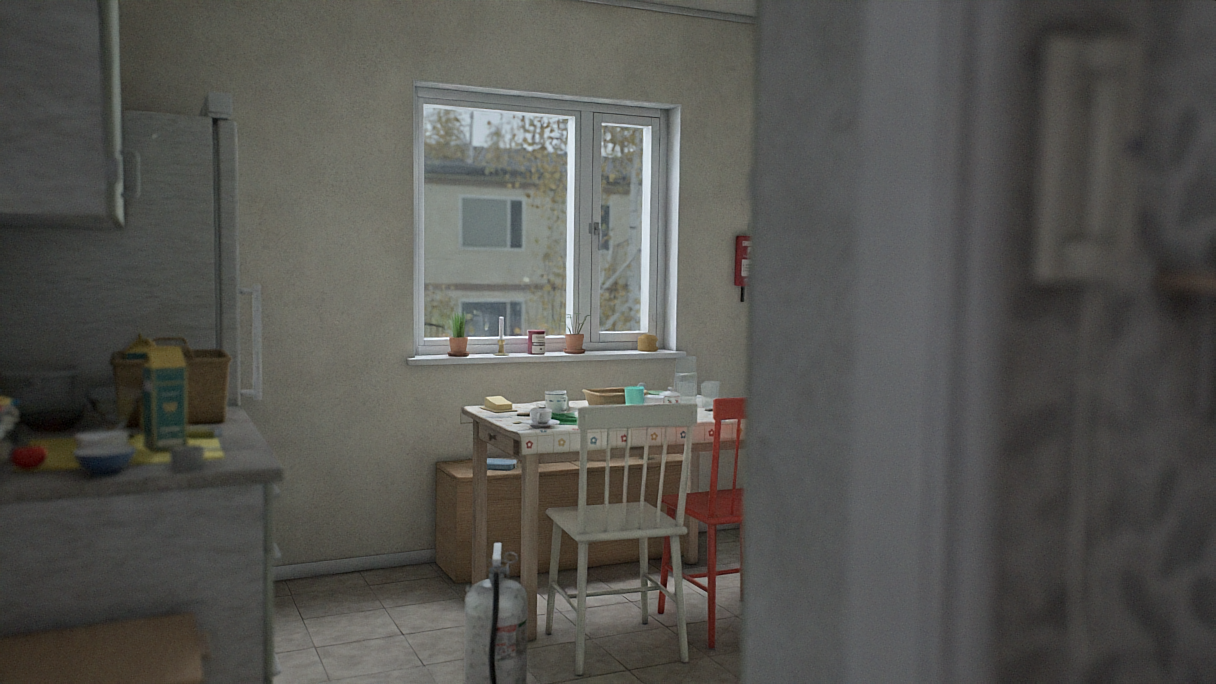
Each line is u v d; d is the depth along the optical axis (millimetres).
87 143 1875
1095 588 986
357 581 4204
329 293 4218
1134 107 946
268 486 2051
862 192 983
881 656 969
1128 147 939
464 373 4487
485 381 4531
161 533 1973
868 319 977
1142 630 1044
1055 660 995
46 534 1892
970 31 884
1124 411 1012
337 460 4280
